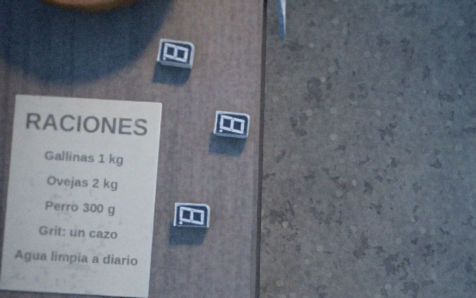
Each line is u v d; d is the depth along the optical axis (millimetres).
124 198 414
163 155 418
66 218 413
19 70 421
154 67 421
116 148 416
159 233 415
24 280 411
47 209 414
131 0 380
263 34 439
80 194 414
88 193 414
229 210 416
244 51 422
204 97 420
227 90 420
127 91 420
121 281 411
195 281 413
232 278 413
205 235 415
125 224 413
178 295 412
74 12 423
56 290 410
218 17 423
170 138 418
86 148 416
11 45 422
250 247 414
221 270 413
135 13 423
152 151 416
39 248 412
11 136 418
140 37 422
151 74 421
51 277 411
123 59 421
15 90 420
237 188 417
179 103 420
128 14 423
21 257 412
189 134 419
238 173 417
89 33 422
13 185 414
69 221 413
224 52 422
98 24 423
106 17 423
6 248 412
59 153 416
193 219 401
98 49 422
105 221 413
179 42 408
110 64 421
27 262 411
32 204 414
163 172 417
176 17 423
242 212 416
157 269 413
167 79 421
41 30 422
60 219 413
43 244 412
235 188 417
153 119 417
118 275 411
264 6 443
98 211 414
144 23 423
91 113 417
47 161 415
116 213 414
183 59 407
